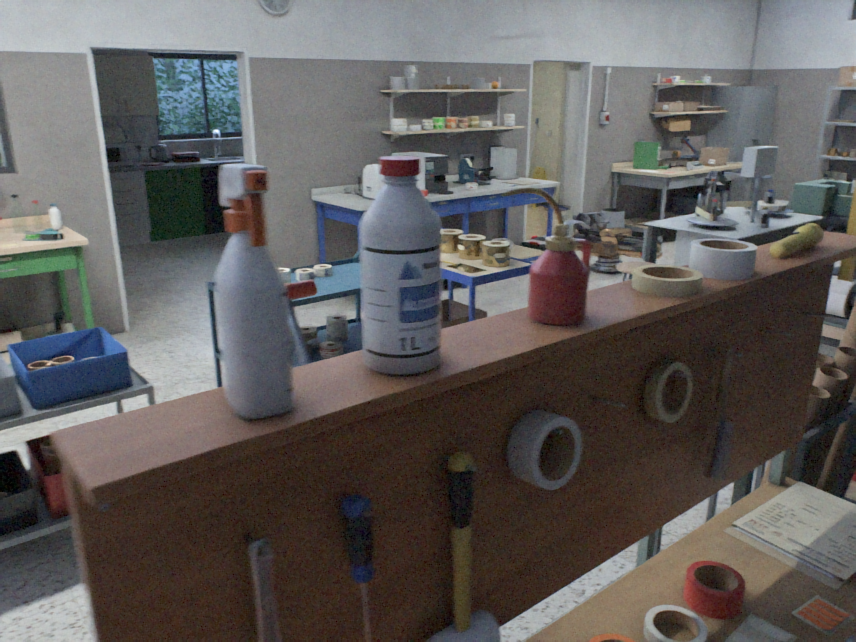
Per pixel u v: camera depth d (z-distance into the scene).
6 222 4.883
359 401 0.732
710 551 1.502
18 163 4.858
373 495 0.882
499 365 0.845
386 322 0.775
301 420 0.690
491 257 4.037
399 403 0.760
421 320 0.779
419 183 6.405
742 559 1.476
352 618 0.912
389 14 6.358
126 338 5.452
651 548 2.501
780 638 1.261
